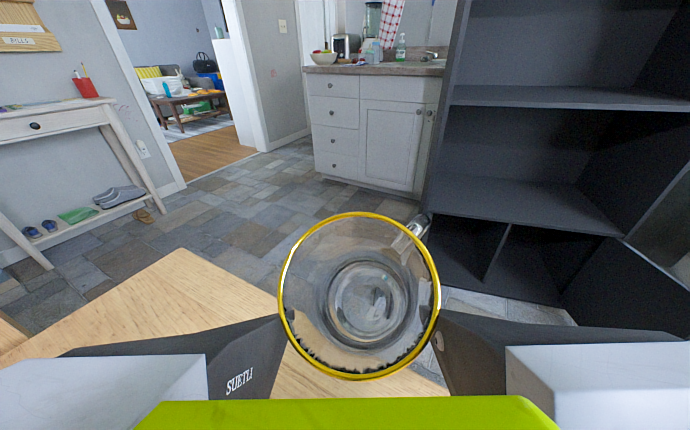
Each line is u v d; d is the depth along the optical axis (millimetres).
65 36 1393
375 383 229
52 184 1502
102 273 1364
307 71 1706
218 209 1893
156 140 1903
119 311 298
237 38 2303
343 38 1794
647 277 780
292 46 2841
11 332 274
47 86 1385
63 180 1538
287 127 3126
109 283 1304
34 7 1279
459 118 1149
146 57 4432
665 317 736
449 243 1470
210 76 5009
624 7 826
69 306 1189
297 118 3242
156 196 1768
